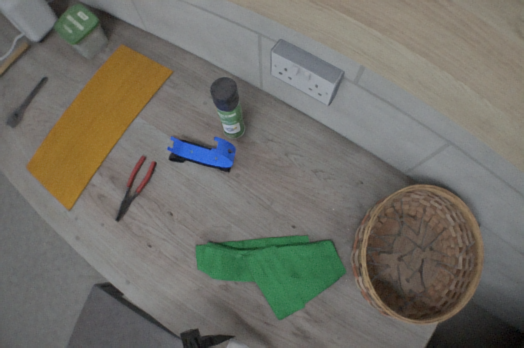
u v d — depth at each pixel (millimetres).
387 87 514
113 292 834
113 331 763
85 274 1511
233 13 572
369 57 458
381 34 401
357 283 611
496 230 682
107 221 709
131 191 730
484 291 1181
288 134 774
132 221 710
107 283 872
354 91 584
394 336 639
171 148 690
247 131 775
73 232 699
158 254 690
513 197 528
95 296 789
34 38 829
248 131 775
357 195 732
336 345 635
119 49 848
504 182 512
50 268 1511
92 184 734
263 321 651
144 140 768
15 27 905
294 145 766
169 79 818
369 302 599
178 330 642
